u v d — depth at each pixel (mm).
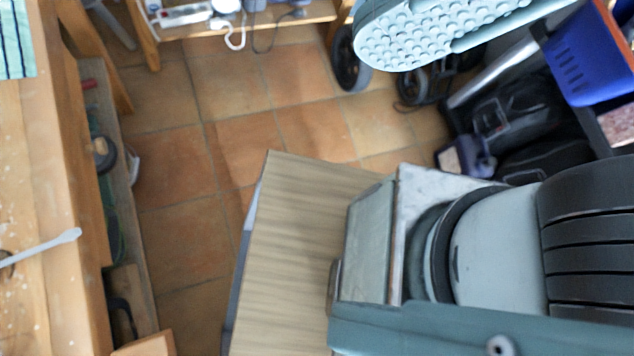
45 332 464
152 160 1410
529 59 1687
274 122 1567
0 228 488
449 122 1708
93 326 488
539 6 88
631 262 175
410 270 319
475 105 1593
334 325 81
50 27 627
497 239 266
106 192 934
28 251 473
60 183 520
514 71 1774
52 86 561
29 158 522
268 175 569
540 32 1191
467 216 294
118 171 985
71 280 487
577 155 1261
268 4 1485
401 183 346
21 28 576
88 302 491
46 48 578
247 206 1434
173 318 1260
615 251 181
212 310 1294
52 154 530
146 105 1472
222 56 1612
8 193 503
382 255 350
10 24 574
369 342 72
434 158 1661
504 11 93
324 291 534
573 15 1032
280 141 1546
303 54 1704
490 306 256
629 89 979
